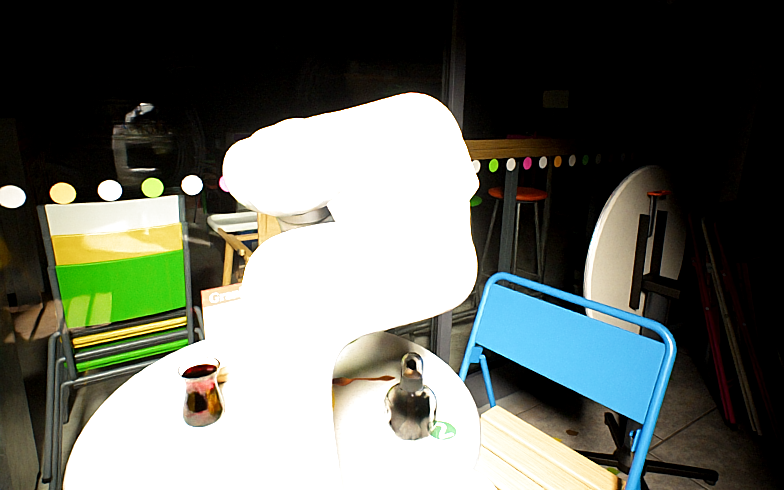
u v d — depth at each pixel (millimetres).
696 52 5087
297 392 263
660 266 1505
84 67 8378
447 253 322
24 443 1405
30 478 1430
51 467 1347
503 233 2124
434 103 327
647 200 1440
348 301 282
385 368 851
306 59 12458
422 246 314
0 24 7690
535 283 1044
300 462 262
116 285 1300
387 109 321
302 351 265
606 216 1323
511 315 1075
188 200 5645
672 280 1451
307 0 9242
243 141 448
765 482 1590
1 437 1186
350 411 728
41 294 2995
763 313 1982
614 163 5683
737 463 1670
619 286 1434
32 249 2750
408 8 9818
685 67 5376
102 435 666
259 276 278
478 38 8646
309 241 288
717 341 1840
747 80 2287
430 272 315
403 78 3794
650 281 1441
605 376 902
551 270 3667
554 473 971
